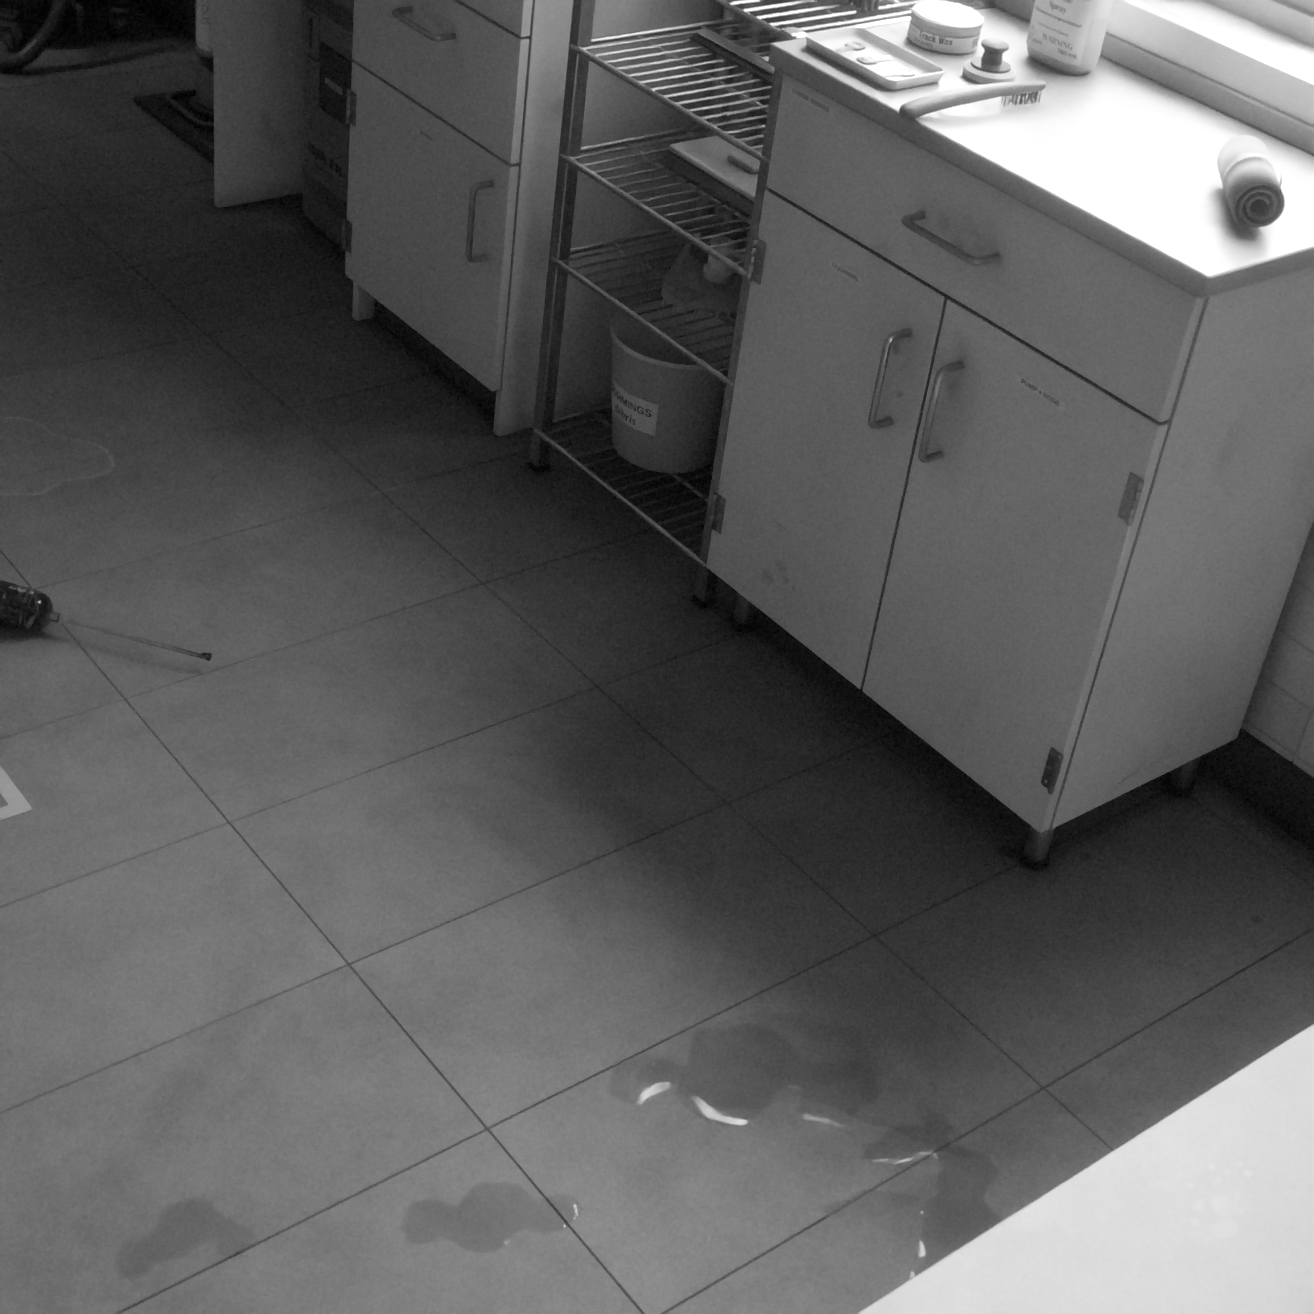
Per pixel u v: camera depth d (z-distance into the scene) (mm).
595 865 2672
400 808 2719
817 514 2847
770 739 2933
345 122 3857
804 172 2675
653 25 3274
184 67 4737
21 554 3090
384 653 2993
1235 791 2949
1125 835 2849
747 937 2595
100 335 3665
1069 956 2635
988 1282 1683
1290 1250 1746
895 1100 2400
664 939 2574
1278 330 2373
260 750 2783
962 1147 2353
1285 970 2661
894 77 2574
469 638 3048
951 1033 2499
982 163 2406
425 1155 2255
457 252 3437
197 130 4422
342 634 3019
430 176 3439
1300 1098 1893
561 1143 2290
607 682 3000
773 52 2637
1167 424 2333
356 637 3017
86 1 4709
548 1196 2228
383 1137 2268
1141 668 2599
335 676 2935
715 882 2672
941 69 2587
